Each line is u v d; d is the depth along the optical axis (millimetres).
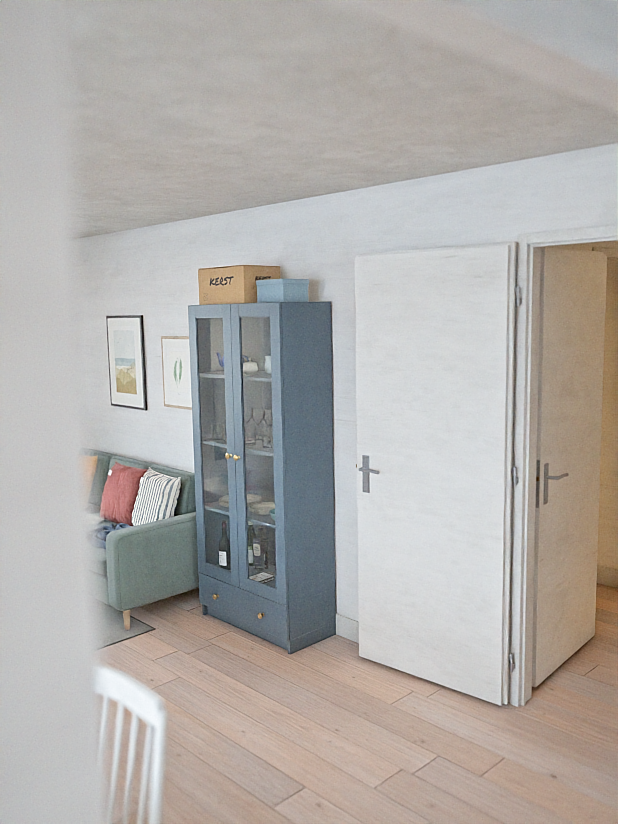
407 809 2812
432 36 1141
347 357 4079
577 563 3958
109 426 6027
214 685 3782
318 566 4205
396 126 2597
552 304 3487
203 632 4417
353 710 3518
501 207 3318
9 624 664
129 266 5562
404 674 3857
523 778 2983
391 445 3742
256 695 3675
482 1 1071
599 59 1322
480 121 2551
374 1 1008
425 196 3602
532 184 3202
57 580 692
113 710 3561
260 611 4222
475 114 2459
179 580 4631
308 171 3390
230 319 4141
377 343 3728
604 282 3959
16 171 636
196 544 4691
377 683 3769
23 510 664
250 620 4298
